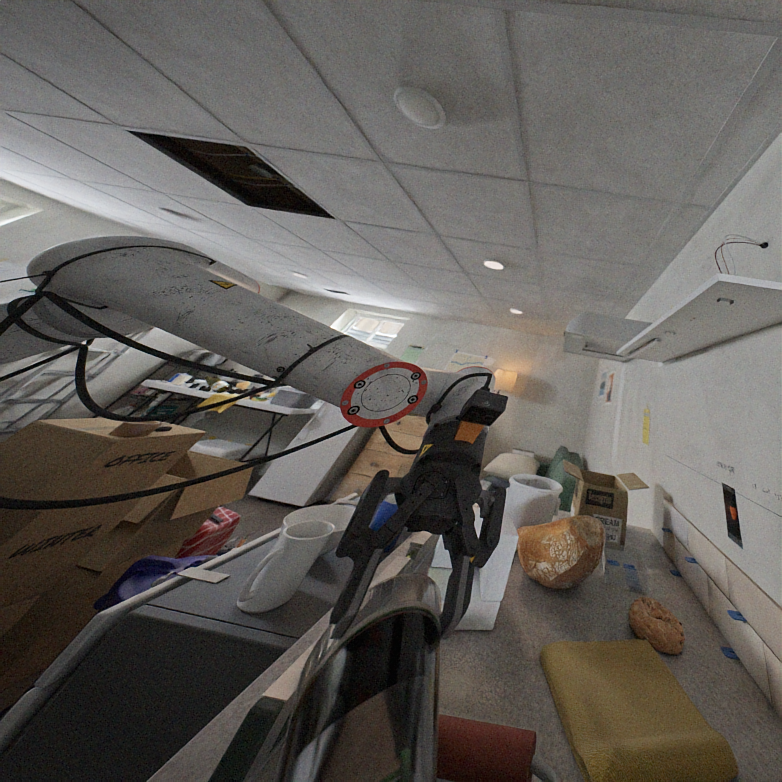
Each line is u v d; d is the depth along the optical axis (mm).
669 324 669
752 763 297
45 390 2274
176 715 329
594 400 2941
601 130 802
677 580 610
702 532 608
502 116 814
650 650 403
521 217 1272
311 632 351
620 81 673
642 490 1005
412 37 662
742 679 396
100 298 276
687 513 684
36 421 988
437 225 1471
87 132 1234
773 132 721
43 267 272
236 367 3169
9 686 857
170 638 365
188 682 344
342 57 734
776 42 557
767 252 641
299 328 314
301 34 698
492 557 447
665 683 358
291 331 307
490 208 1248
